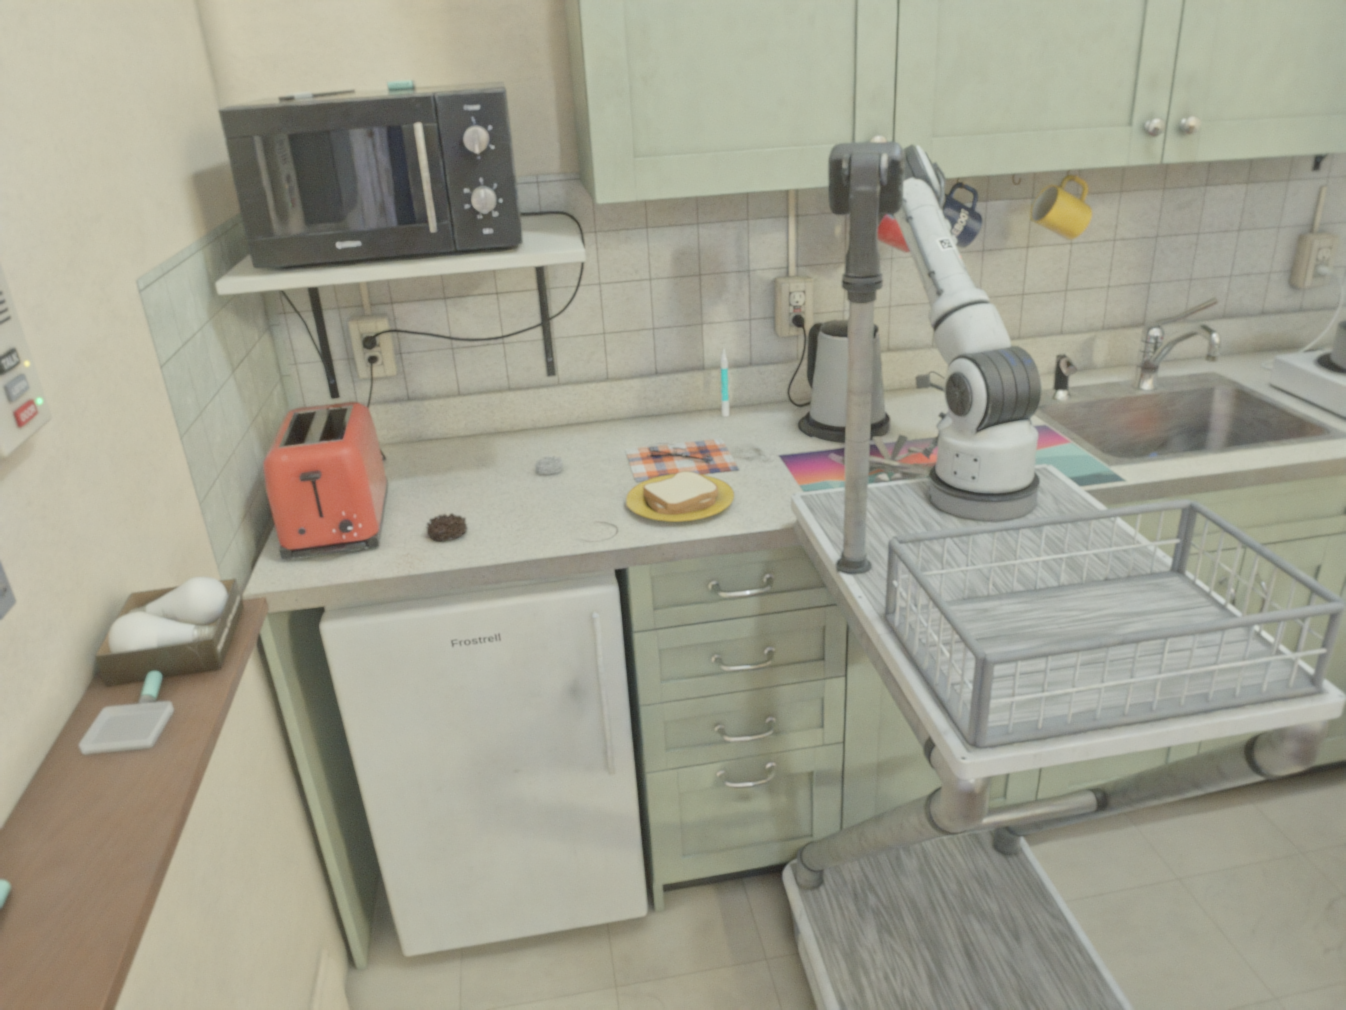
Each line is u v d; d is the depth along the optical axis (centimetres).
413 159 155.0
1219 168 219.7
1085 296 227.5
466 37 183.0
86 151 119.8
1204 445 223.7
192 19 168.8
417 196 157.5
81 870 80.1
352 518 163.2
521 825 185.3
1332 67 182.1
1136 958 190.4
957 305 150.4
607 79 161.0
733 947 198.3
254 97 181.1
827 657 184.0
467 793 179.9
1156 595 127.6
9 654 90.3
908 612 120.2
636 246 204.9
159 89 148.5
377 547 168.0
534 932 197.7
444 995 191.2
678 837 196.7
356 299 199.6
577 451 202.7
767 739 190.0
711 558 170.6
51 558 100.3
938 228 156.9
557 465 191.9
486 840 185.4
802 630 181.4
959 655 117.9
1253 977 184.8
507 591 167.0
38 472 99.7
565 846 189.4
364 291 198.5
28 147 104.9
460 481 191.7
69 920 75.3
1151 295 230.3
